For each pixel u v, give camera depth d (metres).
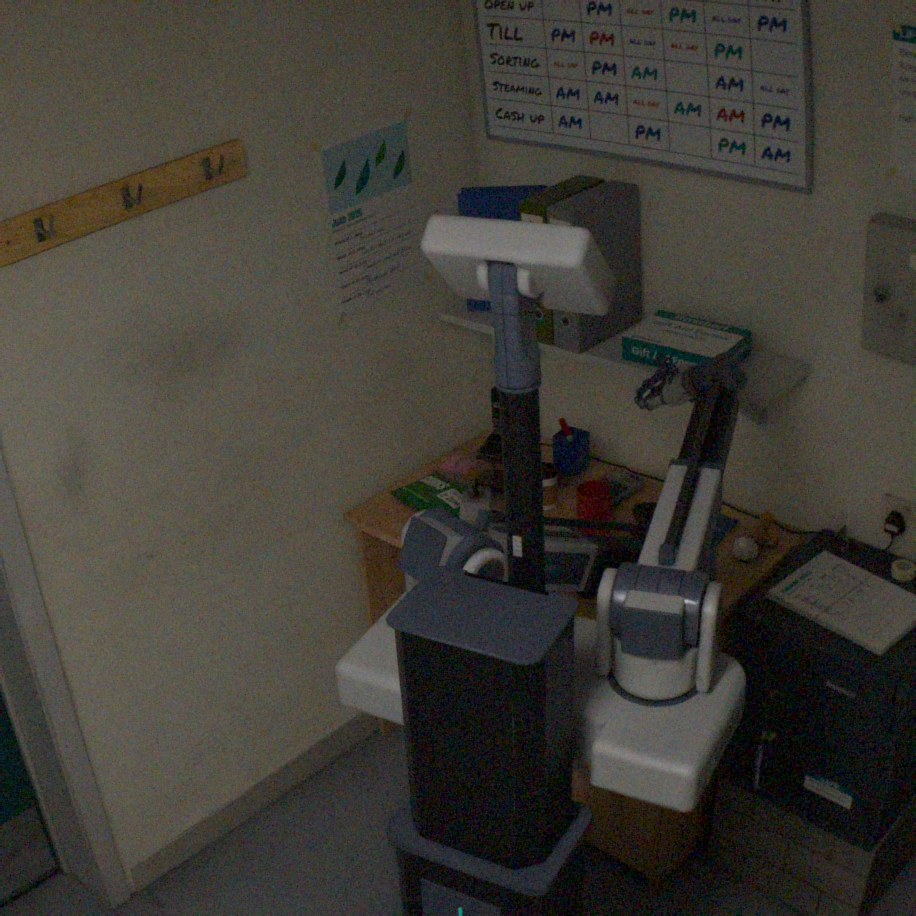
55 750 2.693
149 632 2.758
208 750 2.991
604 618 1.686
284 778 3.191
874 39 1.982
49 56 2.191
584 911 2.669
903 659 2.110
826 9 2.037
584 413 3.033
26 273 2.302
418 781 1.712
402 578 3.184
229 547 2.832
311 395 2.850
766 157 2.288
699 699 1.667
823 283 2.313
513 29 2.675
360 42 2.629
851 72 2.055
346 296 2.825
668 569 1.658
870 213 2.154
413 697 1.635
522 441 1.561
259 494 2.841
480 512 1.883
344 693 1.913
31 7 2.137
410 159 2.824
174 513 2.701
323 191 2.690
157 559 2.709
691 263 2.574
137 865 2.950
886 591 2.278
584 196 2.556
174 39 2.341
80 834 2.831
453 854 1.724
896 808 2.275
